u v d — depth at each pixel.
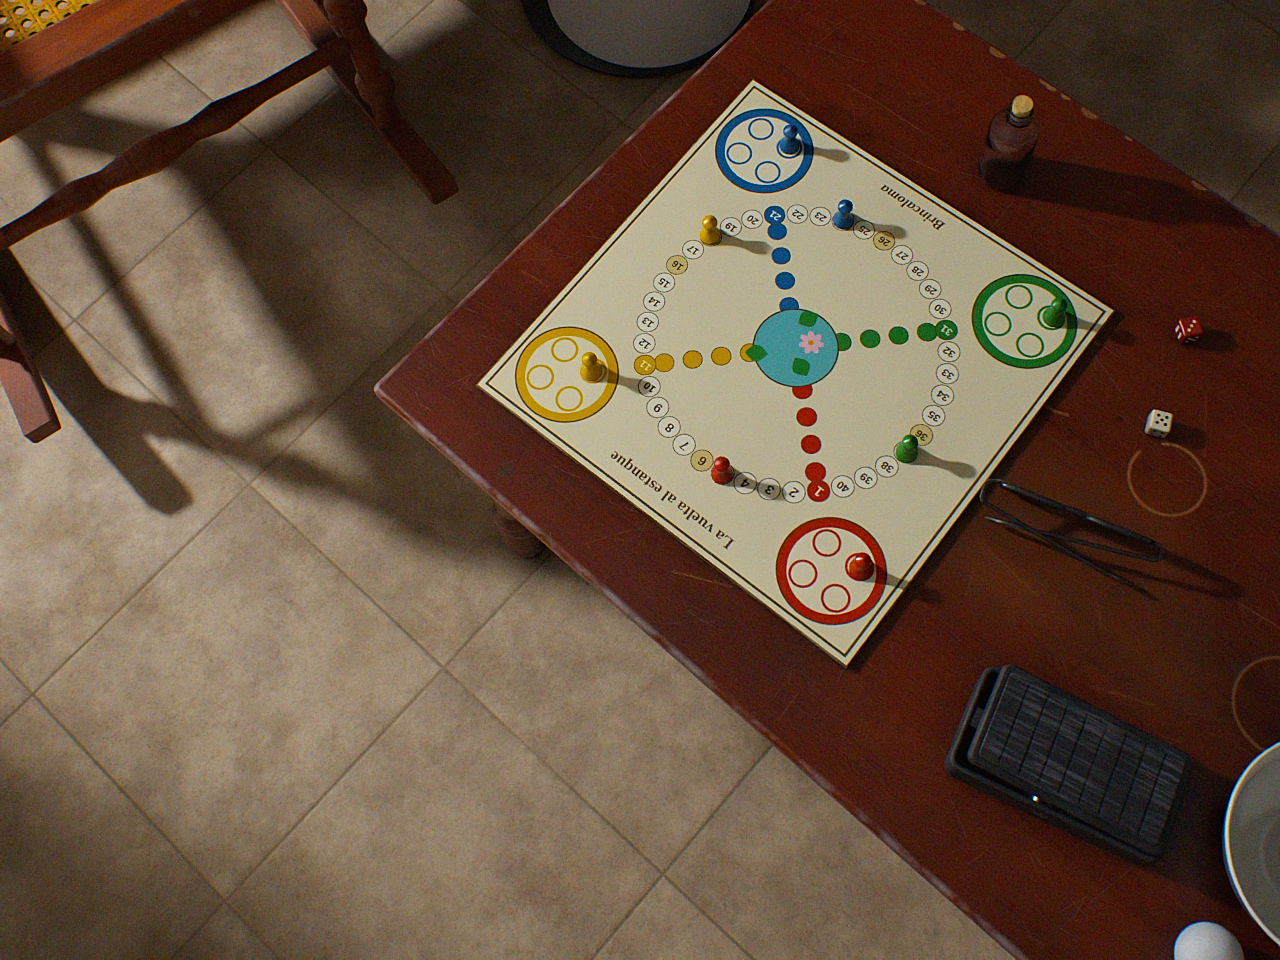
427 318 1.679
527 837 1.450
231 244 1.728
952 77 1.257
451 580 1.556
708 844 1.440
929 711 1.049
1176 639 1.061
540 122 1.776
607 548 1.107
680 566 1.099
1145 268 1.178
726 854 1.436
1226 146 1.721
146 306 1.701
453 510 1.587
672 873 1.431
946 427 1.127
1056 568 1.085
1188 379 1.139
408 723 1.499
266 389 1.653
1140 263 1.180
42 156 1.788
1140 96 1.753
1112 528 1.055
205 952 1.421
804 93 1.257
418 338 1.670
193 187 1.761
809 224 1.201
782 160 1.226
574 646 1.523
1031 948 0.985
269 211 1.744
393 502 1.593
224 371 1.664
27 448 1.637
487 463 1.138
